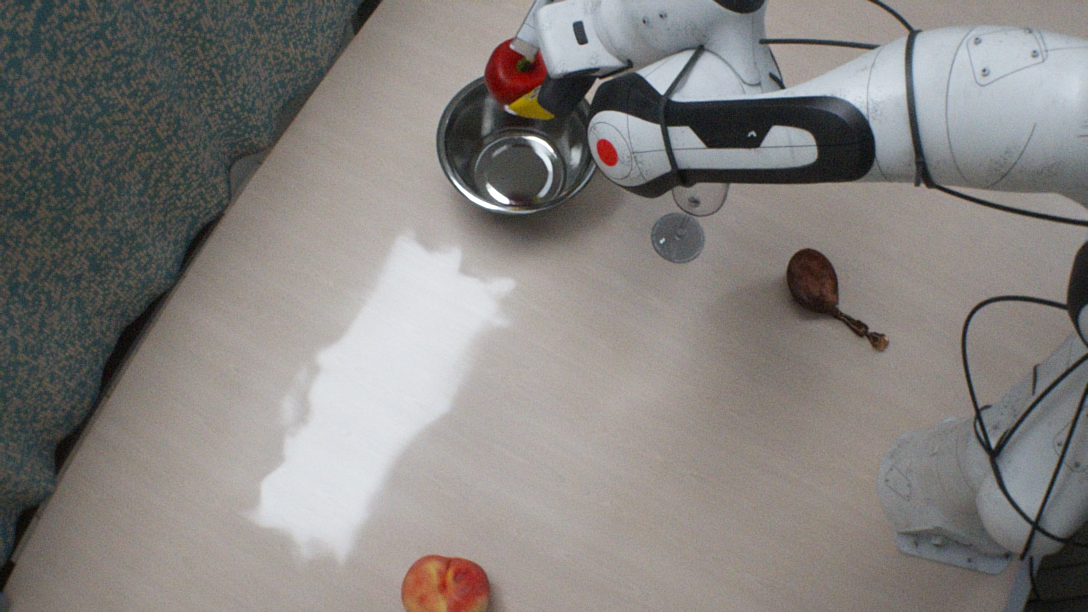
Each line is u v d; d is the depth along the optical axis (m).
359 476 1.055
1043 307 1.172
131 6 0.799
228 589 1.000
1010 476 0.723
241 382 1.083
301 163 1.184
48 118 0.755
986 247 1.197
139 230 0.993
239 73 1.031
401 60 1.243
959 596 1.037
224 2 0.942
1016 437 0.738
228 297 1.118
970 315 0.708
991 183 0.545
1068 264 1.196
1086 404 0.650
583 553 1.039
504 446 1.076
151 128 0.921
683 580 1.034
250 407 1.074
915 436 1.066
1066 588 1.568
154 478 1.037
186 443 1.054
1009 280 1.182
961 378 1.132
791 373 1.123
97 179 0.873
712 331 1.136
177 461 1.046
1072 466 0.676
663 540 1.048
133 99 0.865
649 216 1.183
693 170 0.674
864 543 1.056
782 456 1.088
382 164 1.189
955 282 1.176
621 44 0.780
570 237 1.168
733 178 0.654
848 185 1.215
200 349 1.094
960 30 0.549
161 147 0.959
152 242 1.033
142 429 1.056
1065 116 0.475
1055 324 1.164
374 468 1.059
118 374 1.984
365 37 1.253
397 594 1.012
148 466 1.042
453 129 1.120
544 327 1.127
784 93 0.609
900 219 1.203
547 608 1.016
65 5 0.701
